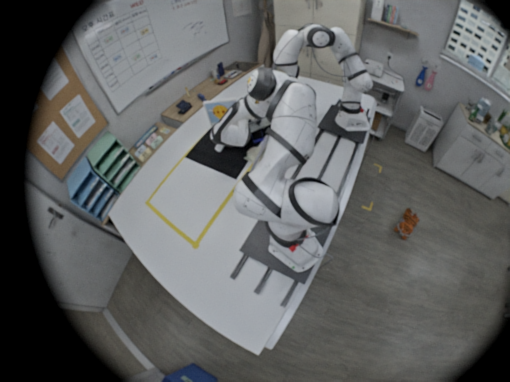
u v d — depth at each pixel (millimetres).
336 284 1303
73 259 673
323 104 1268
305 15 1326
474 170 1528
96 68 629
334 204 402
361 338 1008
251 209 409
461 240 1373
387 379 720
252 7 1647
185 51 1289
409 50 1438
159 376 641
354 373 816
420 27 1149
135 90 1039
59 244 556
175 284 615
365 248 1461
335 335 1049
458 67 1204
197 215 808
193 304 574
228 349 970
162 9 812
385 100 1887
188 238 742
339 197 855
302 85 413
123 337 819
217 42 1561
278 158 400
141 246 697
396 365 791
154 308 1091
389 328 1023
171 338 951
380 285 1260
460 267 1209
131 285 1175
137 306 1063
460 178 1749
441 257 1314
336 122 1111
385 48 1583
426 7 929
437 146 1953
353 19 1176
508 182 1225
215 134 744
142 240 716
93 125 798
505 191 1434
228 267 679
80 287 694
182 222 785
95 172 755
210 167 962
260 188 402
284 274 644
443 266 1258
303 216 390
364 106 1271
